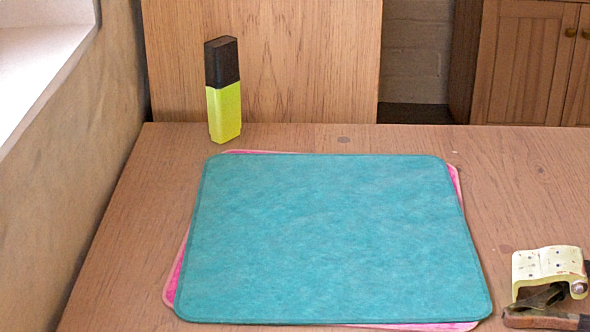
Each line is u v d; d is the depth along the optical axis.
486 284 0.578
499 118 2.328
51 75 0.634
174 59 0.879
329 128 0.836
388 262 0.606
